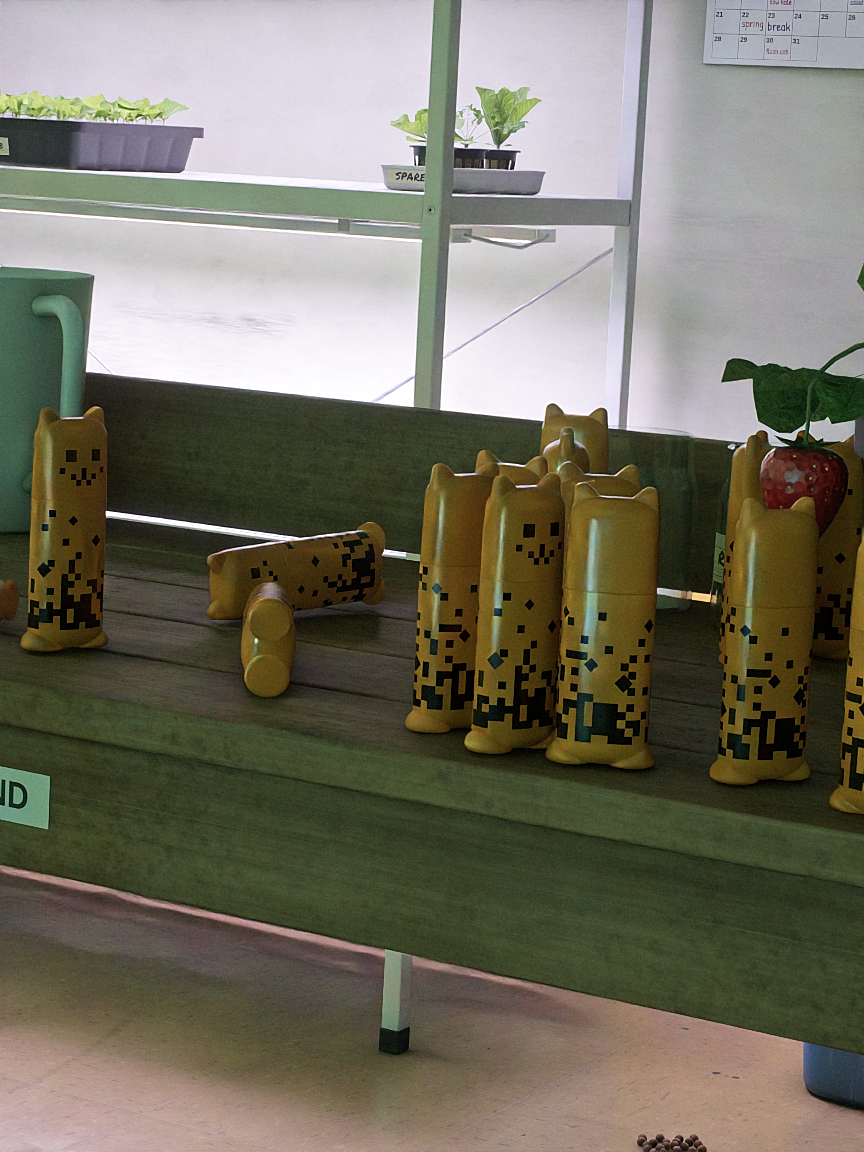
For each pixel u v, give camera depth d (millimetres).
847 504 1383
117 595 1478
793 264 3652
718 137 3688
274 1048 3421
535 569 1129
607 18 3753
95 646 1316
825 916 1070
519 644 1130
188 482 1755
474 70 3864
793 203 3643
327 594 1442
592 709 1116
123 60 4165
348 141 3979
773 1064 3459
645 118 3672
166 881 1230
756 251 3676
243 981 3684
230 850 1210
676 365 3752
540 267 3842
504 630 1128
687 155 3713
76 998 3576
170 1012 3539
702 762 1146
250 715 1192
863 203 3594
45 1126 3115
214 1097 3237
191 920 3955
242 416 1729
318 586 1436
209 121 4097
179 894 1227
